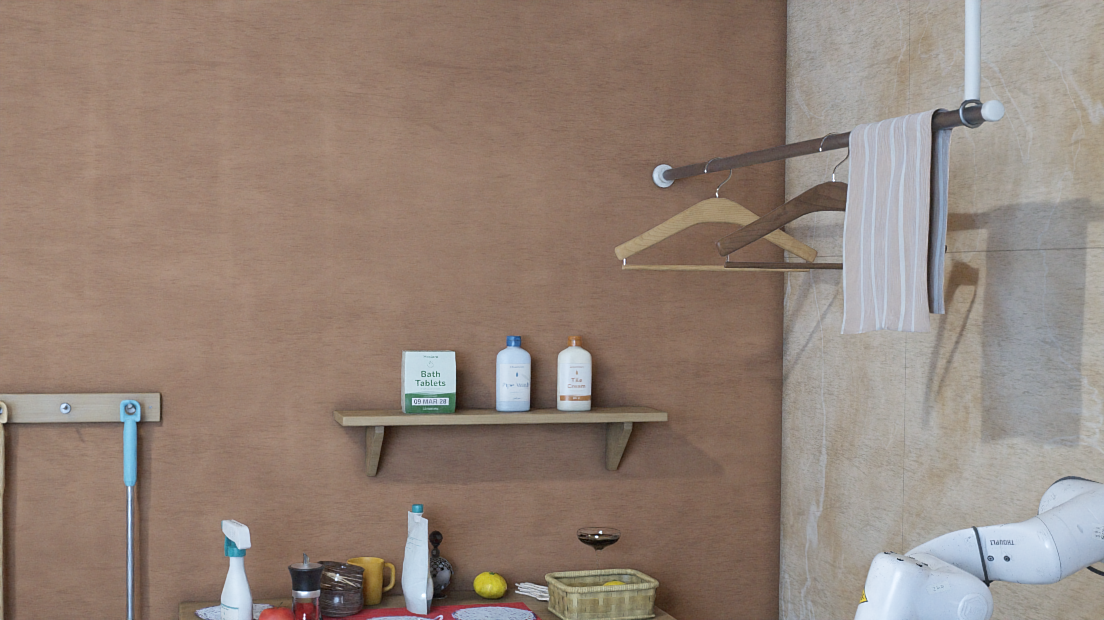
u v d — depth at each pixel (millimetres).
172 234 3062
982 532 1856
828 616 3186
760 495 3420
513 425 3262
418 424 3041
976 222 2621
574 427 3299
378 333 3180
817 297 3252
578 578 3084
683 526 3372
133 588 2988
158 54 3047
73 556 3023
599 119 3300
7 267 2978
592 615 2935
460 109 3217
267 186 3112
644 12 3322
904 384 2872
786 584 3399
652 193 3336
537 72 3260
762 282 3411
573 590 2916
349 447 3168
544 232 3272
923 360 2801
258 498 3120
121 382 3042
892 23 2923
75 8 3001
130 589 2984
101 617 3040
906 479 2861
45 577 3009
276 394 3126
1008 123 2522
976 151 2622
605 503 3322
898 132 2255
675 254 3353
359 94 3158
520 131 3253
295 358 3134
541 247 3271
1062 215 2370
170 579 3075
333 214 3149
